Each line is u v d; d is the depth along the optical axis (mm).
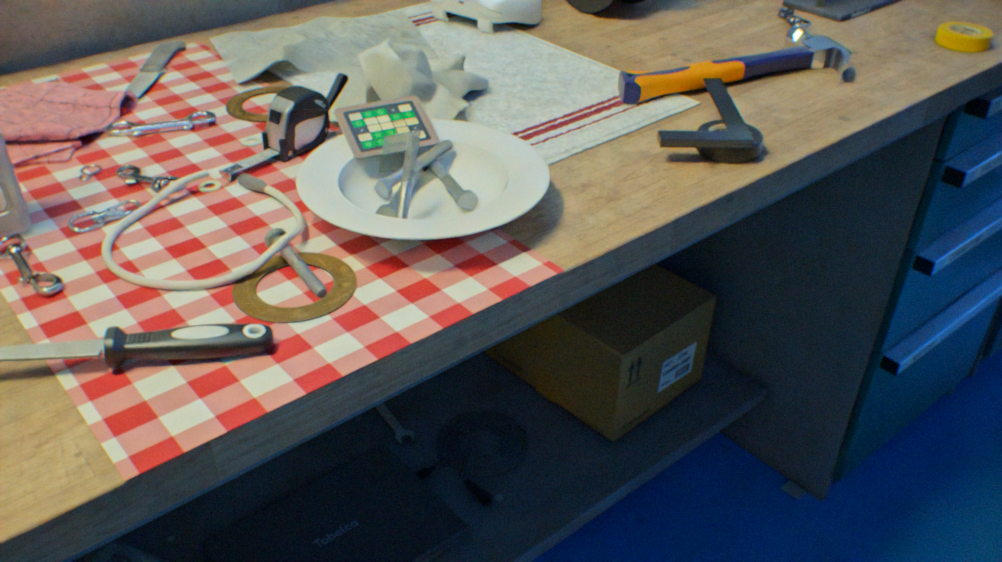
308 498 1458
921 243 1388
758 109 1032
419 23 1262
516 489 1512
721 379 1747
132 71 1115
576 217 829
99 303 714
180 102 1038
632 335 1533
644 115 1010
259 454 625
